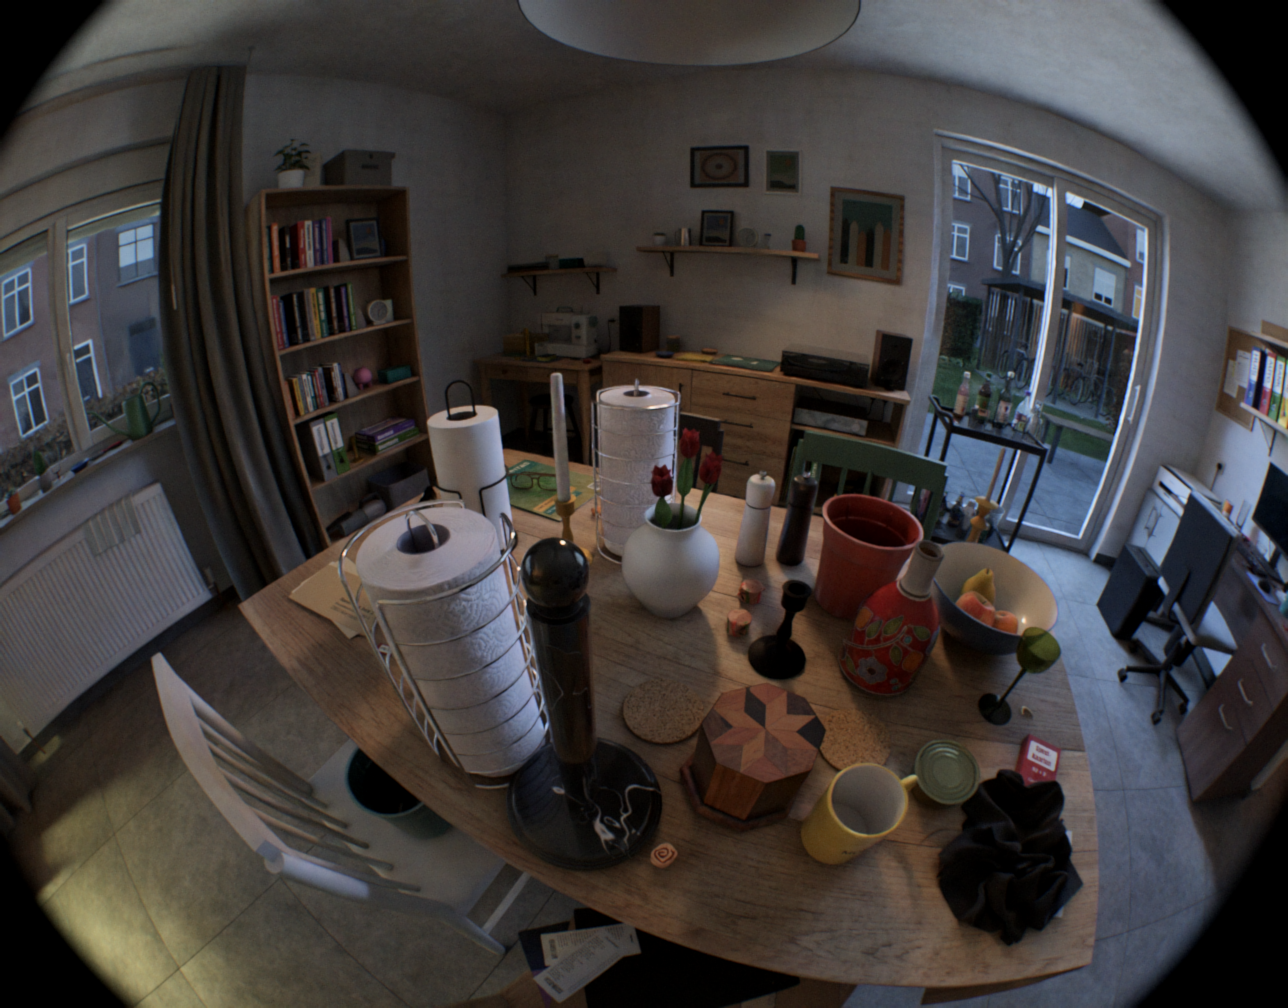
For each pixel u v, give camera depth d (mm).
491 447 714
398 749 429
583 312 2807
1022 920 165
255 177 1165
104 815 395
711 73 1731
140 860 367
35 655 461
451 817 362
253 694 1154
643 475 713
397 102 1613
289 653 536
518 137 2389
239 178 963
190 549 1364
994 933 171
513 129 2371
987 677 492
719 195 2097
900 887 265
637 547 617
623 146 2168
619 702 521
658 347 2547
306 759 988
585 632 236
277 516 1552
